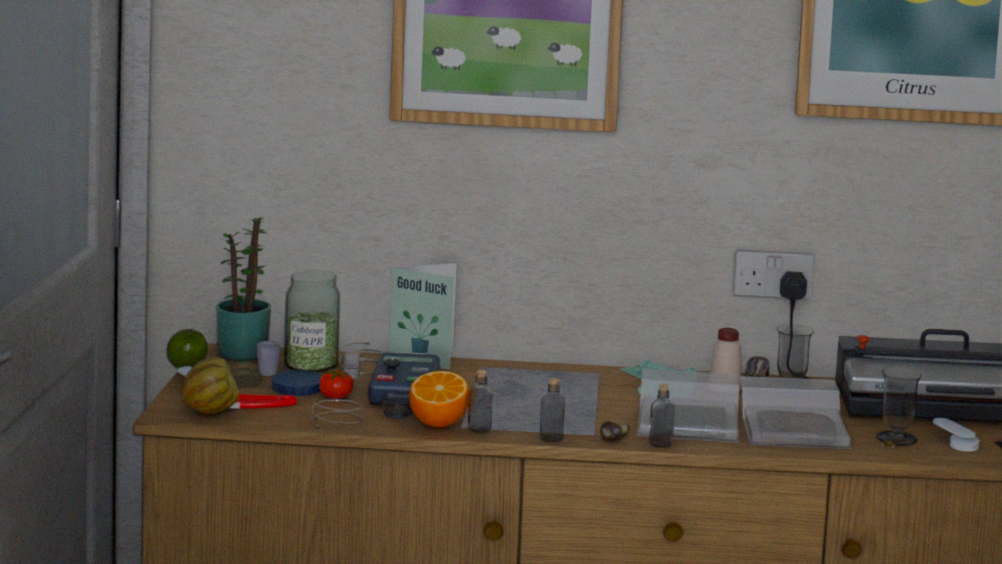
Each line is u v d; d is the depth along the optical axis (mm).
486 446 2727
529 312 3192
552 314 3192
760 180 3159
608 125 3130
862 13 3107
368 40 3140
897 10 3106
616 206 3168
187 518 2761
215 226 3183
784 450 2762
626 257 3178
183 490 2756
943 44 3111
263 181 3172
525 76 3128
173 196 3178
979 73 3116
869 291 3179
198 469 2751
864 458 2742
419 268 3130
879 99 3124
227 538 2763
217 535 2763
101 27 3040
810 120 3145
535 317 3193
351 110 3155
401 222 3177
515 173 3164
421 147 3161
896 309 3182
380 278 3189
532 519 2752
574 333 3195
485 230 3176
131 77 3141
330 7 3135
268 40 3143
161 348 3210
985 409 2923
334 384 2877
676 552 2755
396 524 2757
